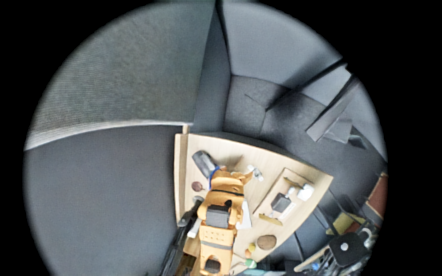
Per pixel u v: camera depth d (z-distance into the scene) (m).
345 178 0.701
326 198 0.932
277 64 0.398
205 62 0.266
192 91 0.198
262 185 0.321
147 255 0.282
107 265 0.122
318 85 0.359
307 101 0.622
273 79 0.621
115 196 0.152
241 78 0.764
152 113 0.123
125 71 0.057
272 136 0.942
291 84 0.564
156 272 0.364
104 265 0.115
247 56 0.429
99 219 0.119
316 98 0.535
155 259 0.343
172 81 0.129
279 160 0.269
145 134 0.190
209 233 0.137
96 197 0.113
